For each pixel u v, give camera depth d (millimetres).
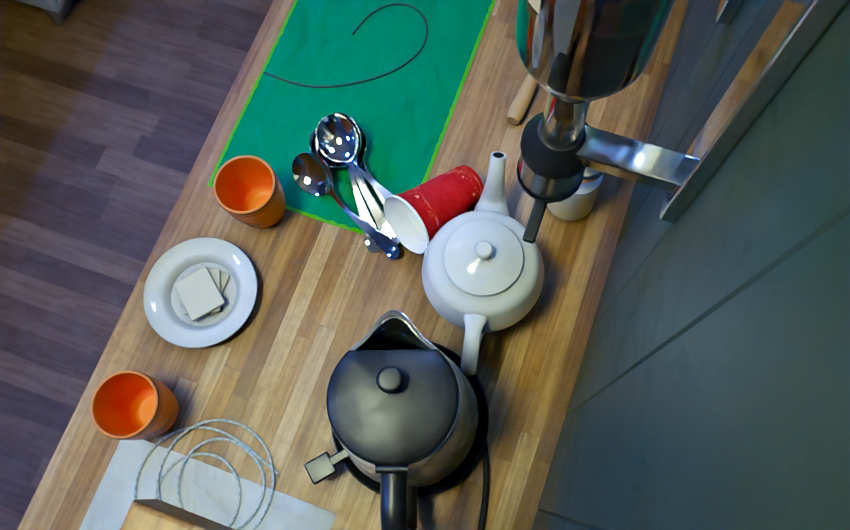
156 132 2016
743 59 457
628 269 699
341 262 916
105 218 1948
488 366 870
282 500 835
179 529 277
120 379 815
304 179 945
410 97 978
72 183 1982
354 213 913
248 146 967
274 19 1024
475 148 953
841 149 235
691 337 355
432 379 647
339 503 832
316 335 890
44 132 2031
